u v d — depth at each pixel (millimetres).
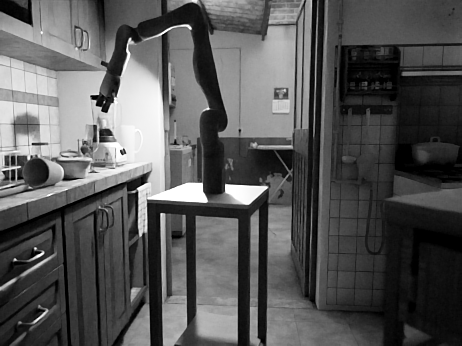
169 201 1367
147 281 2380
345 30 2124
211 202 1320
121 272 1853
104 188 1572
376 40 2117
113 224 1640
